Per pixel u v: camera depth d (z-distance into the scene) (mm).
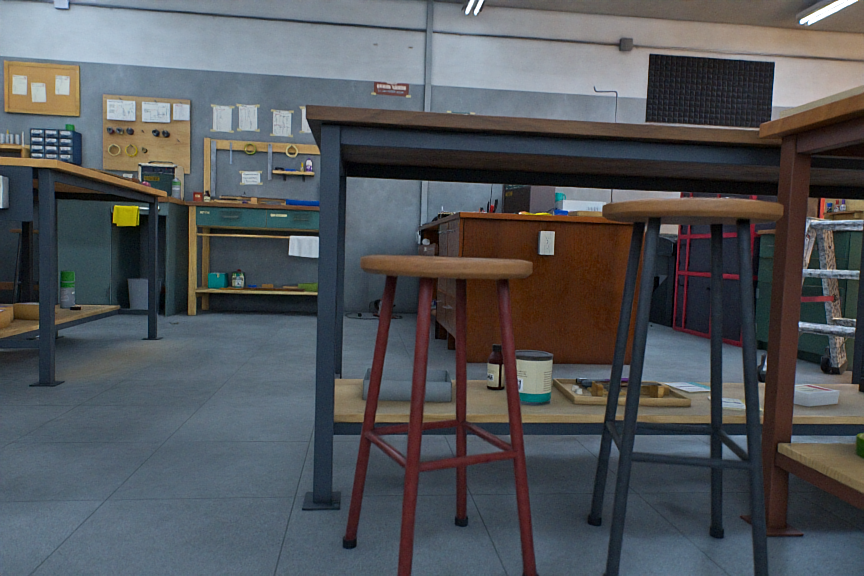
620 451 1057
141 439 1747
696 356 3577
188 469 1527
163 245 5184
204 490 1401
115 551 1116
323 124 1288
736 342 4067
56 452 1621
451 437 1858
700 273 4515
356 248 5363
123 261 4801
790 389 1276
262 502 1345
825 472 1145
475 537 1212
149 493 1375
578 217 3108
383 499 1381
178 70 5110
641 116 5571
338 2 5215
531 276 3131
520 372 1525
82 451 1635
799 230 1256
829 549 1218
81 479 1444
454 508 1345
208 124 5163
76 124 5050
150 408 2074
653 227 1051
